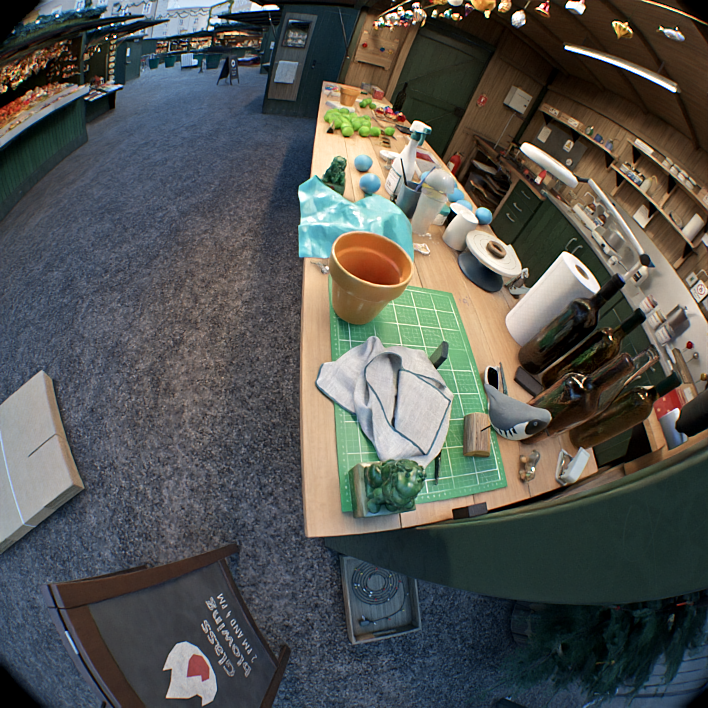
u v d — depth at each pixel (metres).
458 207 0.887
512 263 0.719
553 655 0.623
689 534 0.066
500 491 0.451
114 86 2.732
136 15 0.936
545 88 2.284
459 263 0.769
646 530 0.096
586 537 0.138
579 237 1.849
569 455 0.518
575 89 1.891
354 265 0.547
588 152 2.051
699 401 0.091
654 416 0.575
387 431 0.437
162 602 0.387
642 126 1.292
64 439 0.866
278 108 3.660
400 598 0.994
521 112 2.587
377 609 0.946
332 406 0.457
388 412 0.449
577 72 1.648
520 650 0.666
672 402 0.528
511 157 2.837
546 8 0.306
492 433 0.508
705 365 1.126
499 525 0.226
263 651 0.605
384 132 1.350
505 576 0.200
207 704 0.232
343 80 2.406
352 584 0.988
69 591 0.176
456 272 0.752
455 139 3.125
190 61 6.831
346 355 0.500
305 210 0.705
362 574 1.025
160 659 0.248
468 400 0.532
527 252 2.454
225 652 0.446
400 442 0.424
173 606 0.411
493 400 0.424
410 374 0.487
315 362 0.490
